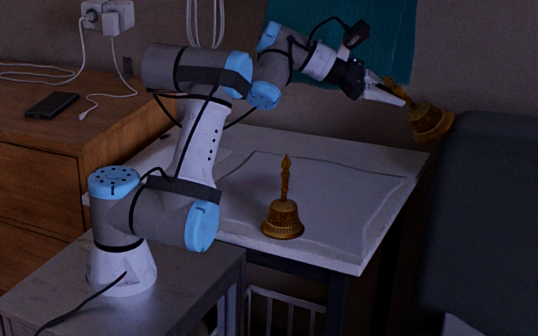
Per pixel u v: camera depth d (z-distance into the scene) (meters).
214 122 1.075
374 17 1.368
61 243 1.758
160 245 1.323
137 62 2.032
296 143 1.629
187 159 1.078
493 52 1.469
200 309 1.189
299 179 1.475
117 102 1.741
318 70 1.269
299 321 2.122
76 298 1.207
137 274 1.185
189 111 1.090
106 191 1.115
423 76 1.576
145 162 1.577
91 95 1.802
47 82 1.918
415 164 1.476
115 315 1.154
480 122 1.316
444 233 1.399
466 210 1.351
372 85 1.270
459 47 1.504
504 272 1.363
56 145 1.574
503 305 1.395
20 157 1.697
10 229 1.860
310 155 1.567
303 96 1.772
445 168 1.343
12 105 1.806
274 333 2.189
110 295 1.200
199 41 1.877
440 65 1.543
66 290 1.231
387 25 1.360
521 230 1.307
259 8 1.733
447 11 1.485
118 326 1.128
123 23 1.795
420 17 1.522
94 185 1.128
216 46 1.685
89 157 1.587
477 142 1.289
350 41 1.227
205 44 1.871
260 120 1.878
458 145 1.307
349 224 1.302
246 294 1.907
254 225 1.337
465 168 1.315
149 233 1.102
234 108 1.909
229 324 1.345
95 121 1.649
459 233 1.380
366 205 1.354
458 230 1.379
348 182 1.440
